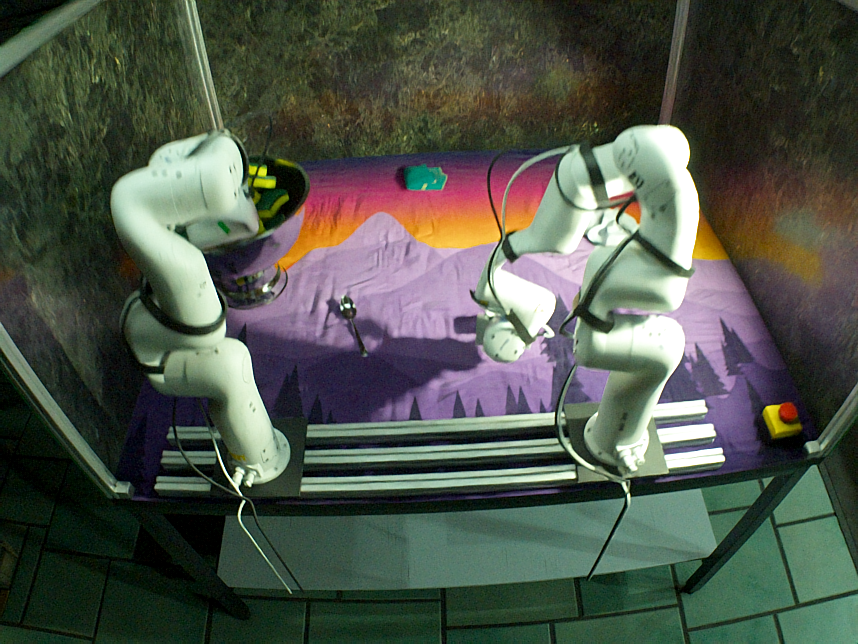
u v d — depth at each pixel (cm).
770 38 114.7
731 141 143.3
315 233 165.8
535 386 125.2
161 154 81.0
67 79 95.3
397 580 158.3
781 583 167.4
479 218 167.4
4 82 76.2
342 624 170.5
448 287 147.8
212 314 81.5
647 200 79.8
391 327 139.0
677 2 155.5
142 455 115.5
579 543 163.4
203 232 106.3
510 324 104.5
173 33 144.7
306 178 135.8
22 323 84.5
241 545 166.3
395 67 172.5
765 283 133.2
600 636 163.5
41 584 174.3
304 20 159.8
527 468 108.1
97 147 109.5
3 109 76.8
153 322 80.0
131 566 182.5
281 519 172.6
